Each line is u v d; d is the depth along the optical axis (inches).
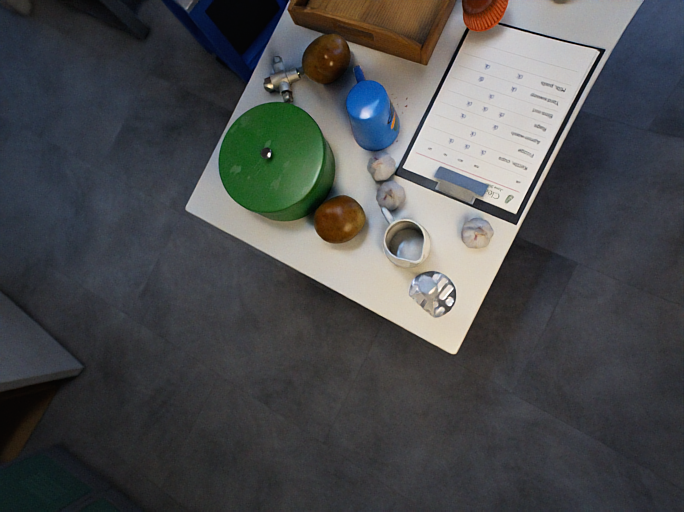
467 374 54.58
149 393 64.78
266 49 34.11
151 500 62.38
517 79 28.96
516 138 28.46
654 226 51.97
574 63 28.24
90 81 75.38
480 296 27.83
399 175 30.06
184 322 65.01
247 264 63.86
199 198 33.76
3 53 79.87
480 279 27.97
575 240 53.73
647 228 52.10
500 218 28.08
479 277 28.00
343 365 58.44
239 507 59.23
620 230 52.72
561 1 29.17
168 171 69.28
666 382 49.73
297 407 59.17
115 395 66.08
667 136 53.04
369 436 56.40
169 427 63.27
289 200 28.17
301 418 58.84
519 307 54.20
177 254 66.87
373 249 29.91
